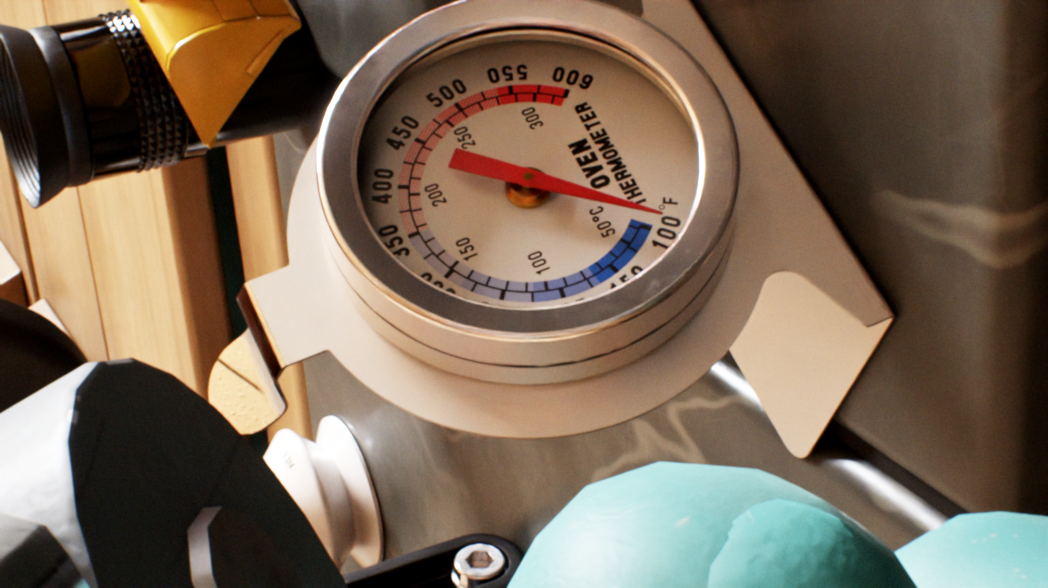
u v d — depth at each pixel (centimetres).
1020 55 19.5
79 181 39.0
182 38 33.5
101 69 38.1
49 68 37.7
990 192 20.4
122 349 61.5
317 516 43.8
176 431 5.3
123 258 57.5
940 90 20.7
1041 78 19.6
